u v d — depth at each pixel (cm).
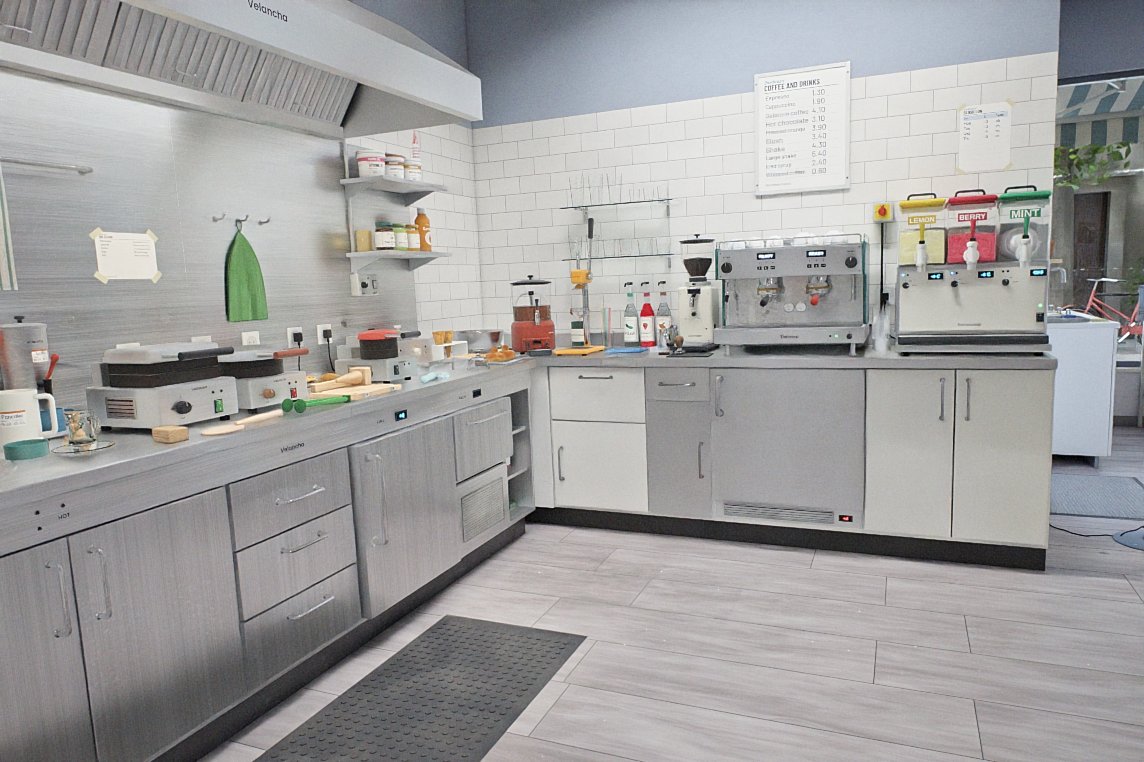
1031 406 306.2
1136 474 454.7
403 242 356.8
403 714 229.3
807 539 354.6
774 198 392.9
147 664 188.7
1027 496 311.2
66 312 235.1
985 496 317.3
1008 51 344.7
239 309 295.4
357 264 354.0
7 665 159.0
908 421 324.9
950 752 201.8
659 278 422.4
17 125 221.4
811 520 348.1
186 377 222.0
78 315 238.5
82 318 239.7
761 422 346.8
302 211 326.6
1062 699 224.1
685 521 376.8
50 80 229.7
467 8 444.7
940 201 321.9
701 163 404.8
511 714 227.5
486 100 448.2
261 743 218.5
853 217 379.5
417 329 405.2
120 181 250.7
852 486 335.2
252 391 240.2
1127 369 580.2
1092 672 238.1
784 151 387.0
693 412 361.2
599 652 263.9
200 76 267.2
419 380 312.4
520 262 454.2
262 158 305.8
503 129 446.5
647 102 411.5
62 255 233.7
